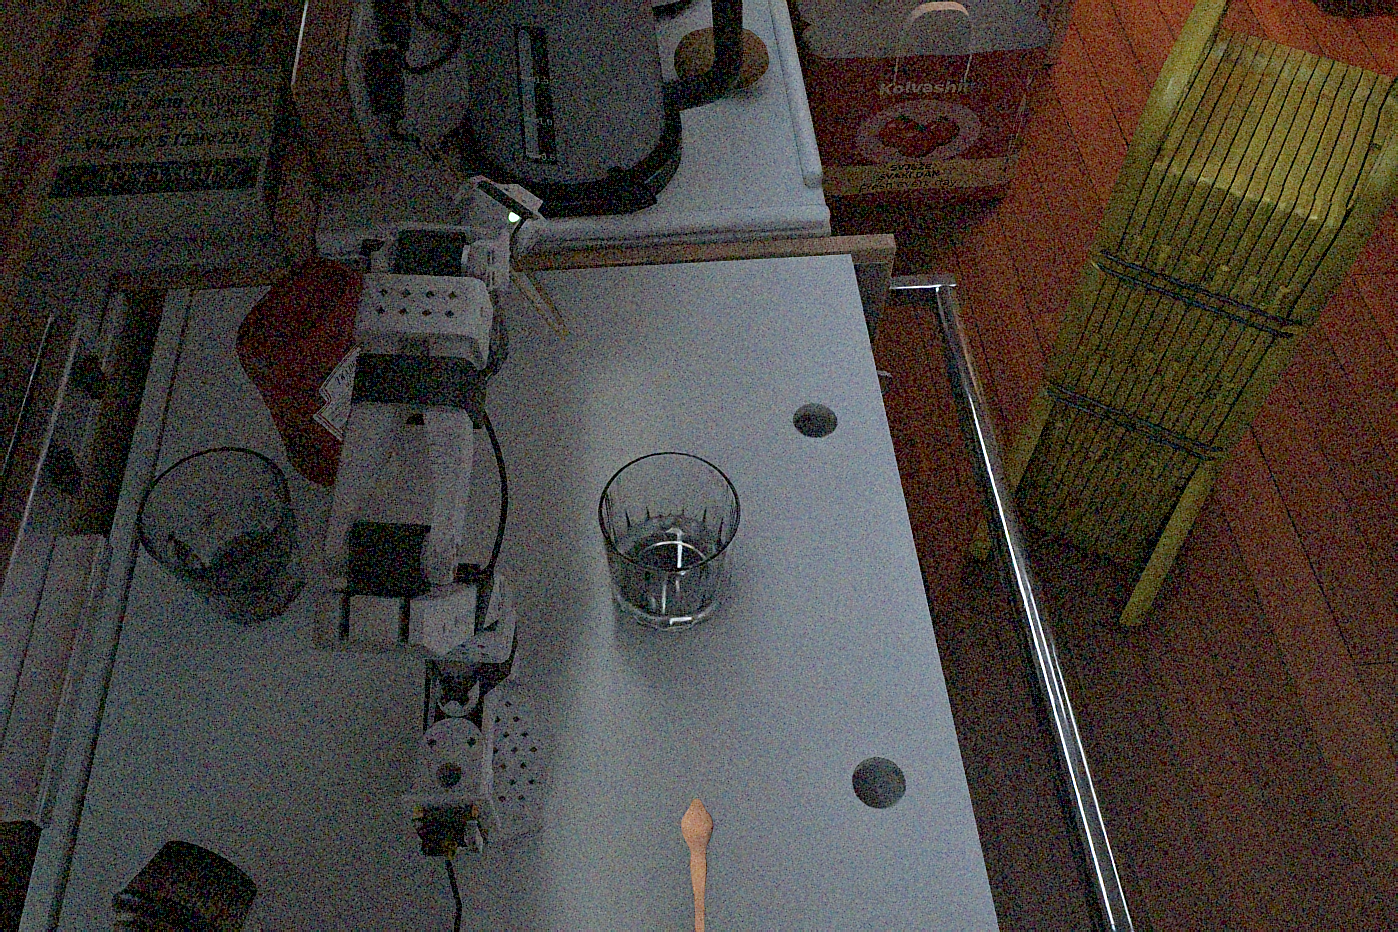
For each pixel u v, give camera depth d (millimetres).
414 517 785
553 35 828
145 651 728
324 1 933
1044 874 1547
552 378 852
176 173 900
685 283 906
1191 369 1474
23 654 578
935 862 657
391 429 515
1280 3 2638
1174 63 1246
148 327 936
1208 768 1629
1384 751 1644
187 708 707
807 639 735
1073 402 1609
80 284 896
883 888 649
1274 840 1573
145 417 830
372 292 517
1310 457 1930
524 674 720
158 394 842
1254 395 1449
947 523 1855
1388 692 1695
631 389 847
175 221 909
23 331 658
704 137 1002
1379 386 2015
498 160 926
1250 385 1441
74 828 669
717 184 969
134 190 889
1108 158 2342
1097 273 1433
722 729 701
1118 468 1649
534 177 920
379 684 716
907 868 655
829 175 2176
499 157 923
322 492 796
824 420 936
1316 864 1555
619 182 911
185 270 913
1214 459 1557
